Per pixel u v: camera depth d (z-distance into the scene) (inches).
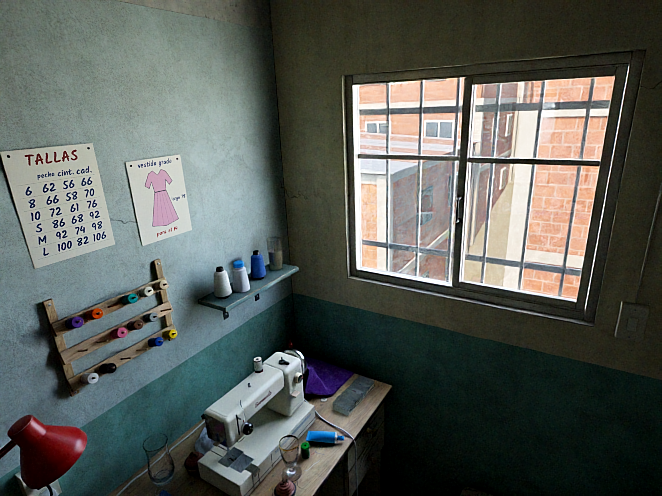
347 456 58.53
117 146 45.23
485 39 48.46
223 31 55.27
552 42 45.20
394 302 66.23
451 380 64.91
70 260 42.68
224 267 61.47
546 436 59.55
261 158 65.10
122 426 50.62
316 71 61.08
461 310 60.46
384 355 70.40
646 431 52.24
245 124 61.17
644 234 46.11
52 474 34.05
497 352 59.48
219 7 54.07
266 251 69.22
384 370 71.40
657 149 43.35
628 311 48.31
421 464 73.51
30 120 38.05
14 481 41.07
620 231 47.25
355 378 69.45
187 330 57.24
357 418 60.56
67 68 40.00
